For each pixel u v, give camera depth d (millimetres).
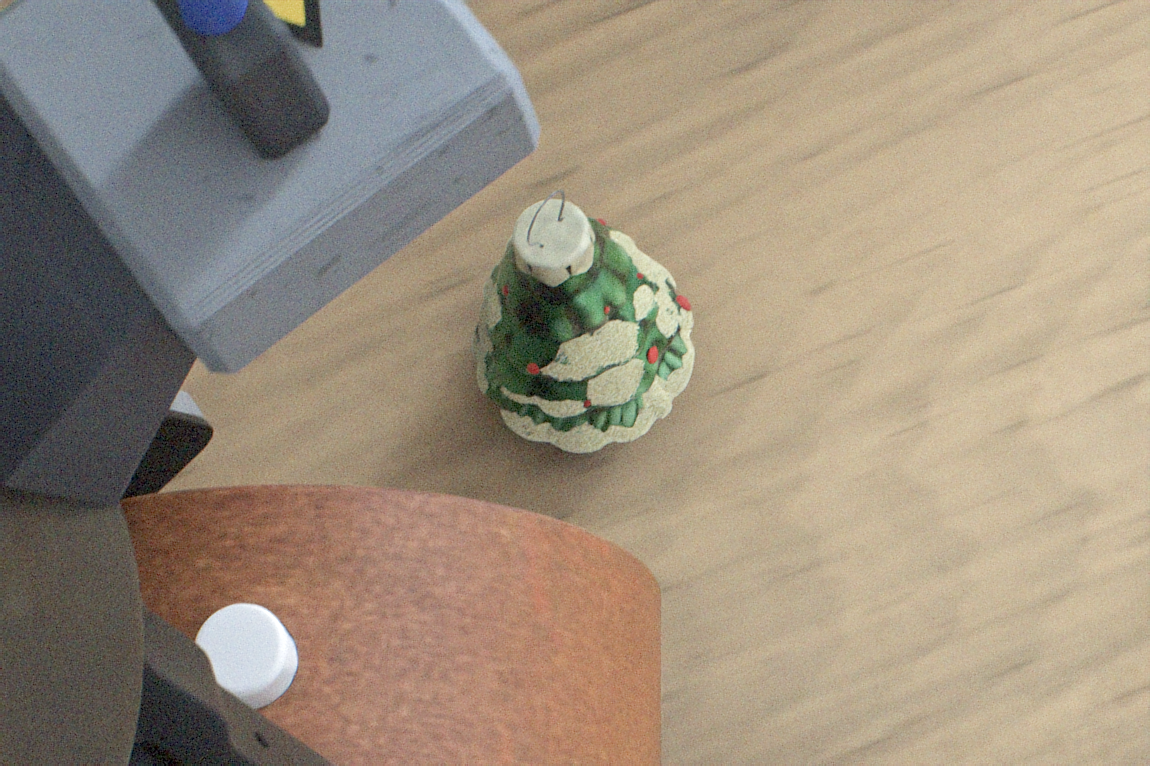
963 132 492
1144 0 499
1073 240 486
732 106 494
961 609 469
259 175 229
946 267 485
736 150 492
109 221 229
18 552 243
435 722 370
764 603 470
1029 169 490
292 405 481
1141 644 467
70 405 237
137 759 293
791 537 473
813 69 496
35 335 238
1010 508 474
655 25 499
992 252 486
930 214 488
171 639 299
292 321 240
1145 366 480
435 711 370
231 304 229
